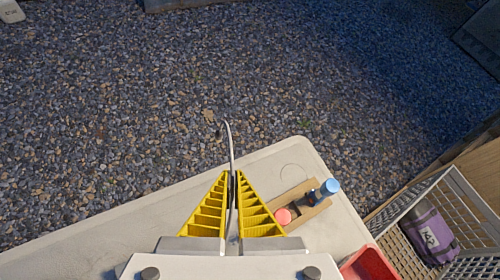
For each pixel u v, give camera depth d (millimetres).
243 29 2021
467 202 976
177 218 470
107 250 411
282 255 82
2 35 1507
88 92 1422
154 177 1246
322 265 77
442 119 1987
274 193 538
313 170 587
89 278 382
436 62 2510
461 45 2806
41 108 1297
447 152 1468
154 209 469
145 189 1205
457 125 1985
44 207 1046
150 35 1782
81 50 1573
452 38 2868
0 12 1488
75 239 407
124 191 1176
